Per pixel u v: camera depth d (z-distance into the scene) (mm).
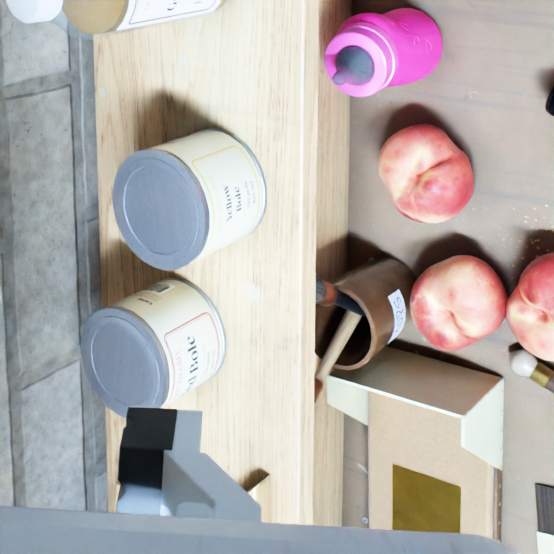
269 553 149
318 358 1123
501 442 1065
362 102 1103
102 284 840
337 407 1088
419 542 154
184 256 687
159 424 198
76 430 861
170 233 691
